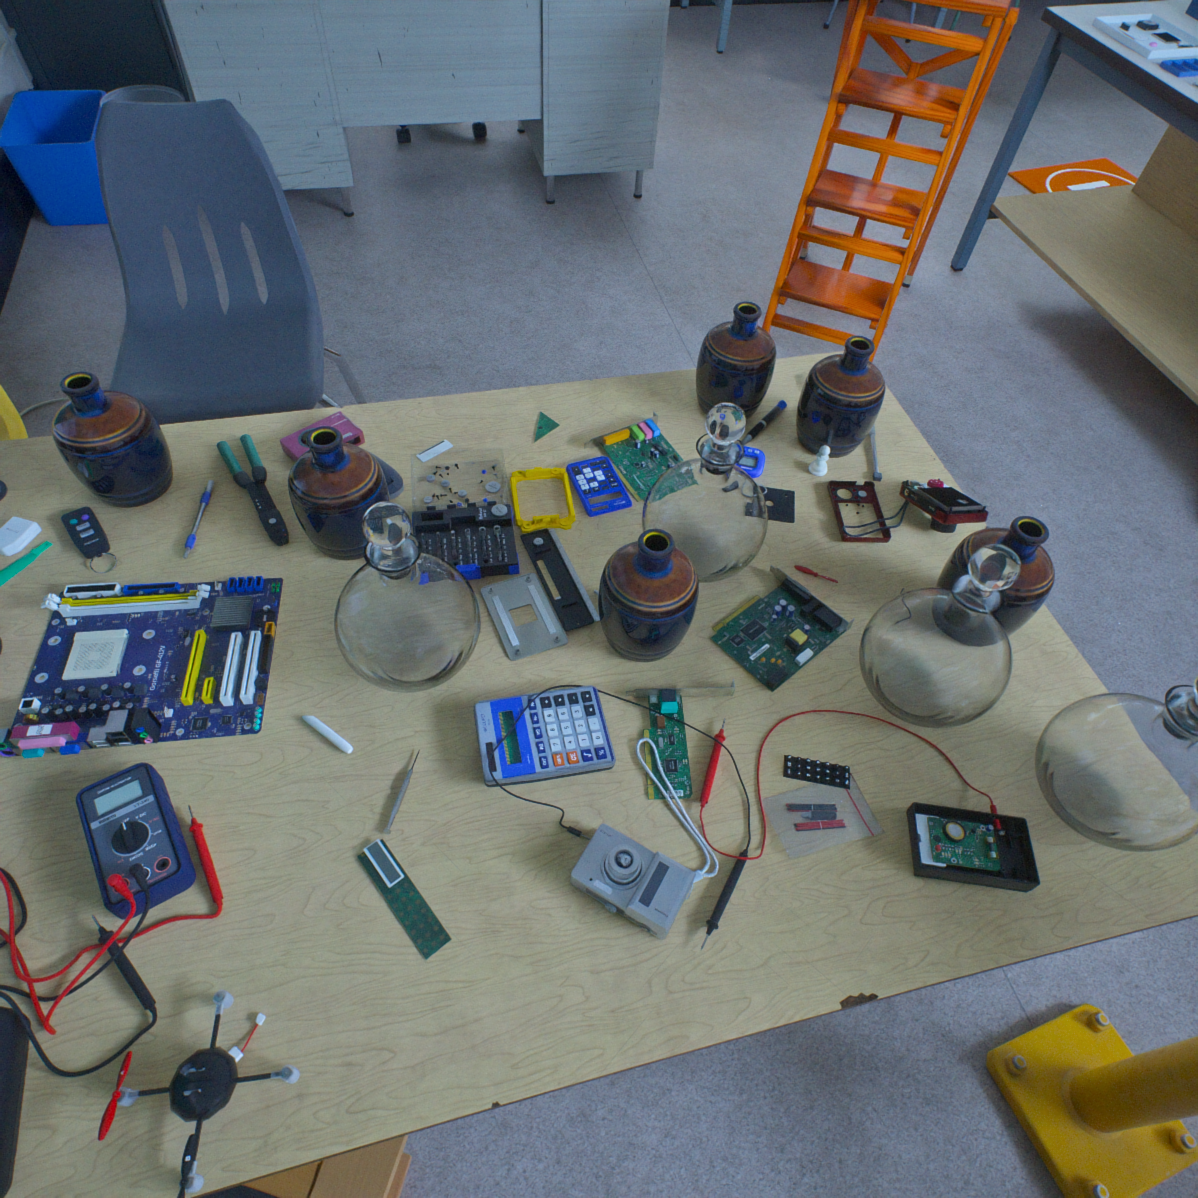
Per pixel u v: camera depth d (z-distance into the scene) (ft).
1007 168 8.620
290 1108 2.139
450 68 8.553
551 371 7.962
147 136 5.227
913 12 13.641
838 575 3.373
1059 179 11.022
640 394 4.034
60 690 2.798
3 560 3.180
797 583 3.253
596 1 8.370
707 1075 4.331
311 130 8.642
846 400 3.526
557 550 3.356
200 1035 2.229
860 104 6.932
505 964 2.377
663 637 2.858
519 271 9.024
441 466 3.640
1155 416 8.027
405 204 9.770
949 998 4.635
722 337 3.679
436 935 2.411
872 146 7.072
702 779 2.771
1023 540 2.831
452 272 8.934
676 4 14.436
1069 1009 4.641
